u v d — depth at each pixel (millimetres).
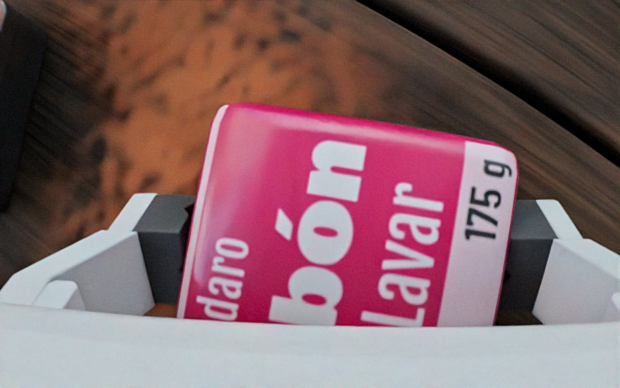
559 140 116
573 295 83
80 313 59
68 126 126
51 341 53
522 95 123
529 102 124
